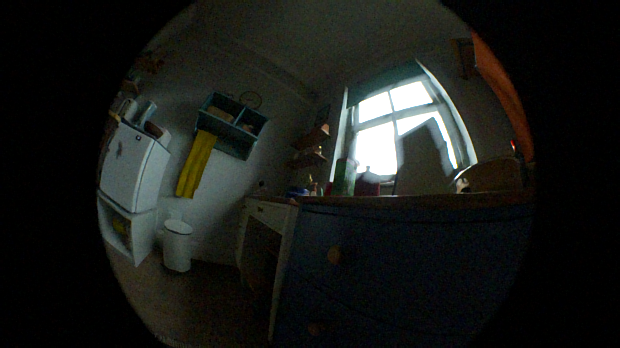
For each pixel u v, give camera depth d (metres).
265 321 0.418
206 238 0.822
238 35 0.739
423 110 0.698
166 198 0.582
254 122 1.093
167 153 0.519
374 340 0.096
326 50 1.105
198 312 0.235
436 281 0.091
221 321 0.274
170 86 0.435
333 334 0.149
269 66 1.266
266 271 0.718
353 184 0.368
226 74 0.886
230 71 0.911
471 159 0.329
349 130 1.207
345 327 0.145
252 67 1.093
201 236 0.791
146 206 0.326
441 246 0.109
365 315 0.139
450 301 0.057
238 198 1.084
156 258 0.316
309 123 1.665
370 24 0.574
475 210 0.081
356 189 0.280
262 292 0.468
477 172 0.100
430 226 0.132
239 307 0.452
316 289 0.234
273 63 1.304
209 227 0.860
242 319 0.364
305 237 0.322
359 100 1.100
